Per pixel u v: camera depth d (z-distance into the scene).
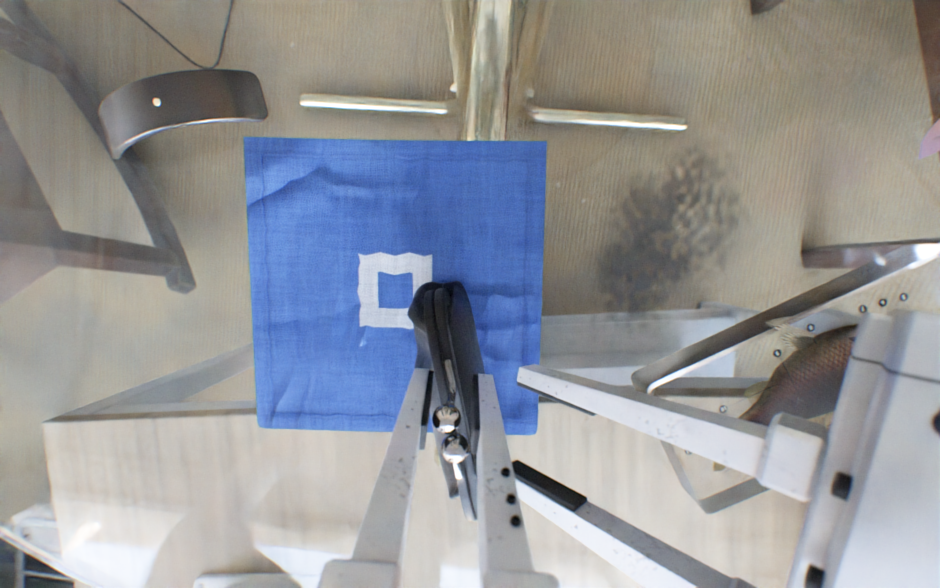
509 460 0.123
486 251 0.227
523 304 0.229
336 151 0.224
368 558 0.092
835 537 0.096
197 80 0.205
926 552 0.083
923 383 0.083
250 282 0.233
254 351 0.237
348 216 0.227
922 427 0.083
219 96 0.208
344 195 0.226
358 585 0.084
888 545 0.086
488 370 0.234
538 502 0.156
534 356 0.232
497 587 0.087
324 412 0.239
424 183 0.224
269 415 0.241
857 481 0.090
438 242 0.227
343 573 0.086
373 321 0.233
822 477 0.103
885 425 0.086
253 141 0.225
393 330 0.233
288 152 0.225
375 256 0.229
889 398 0.086
